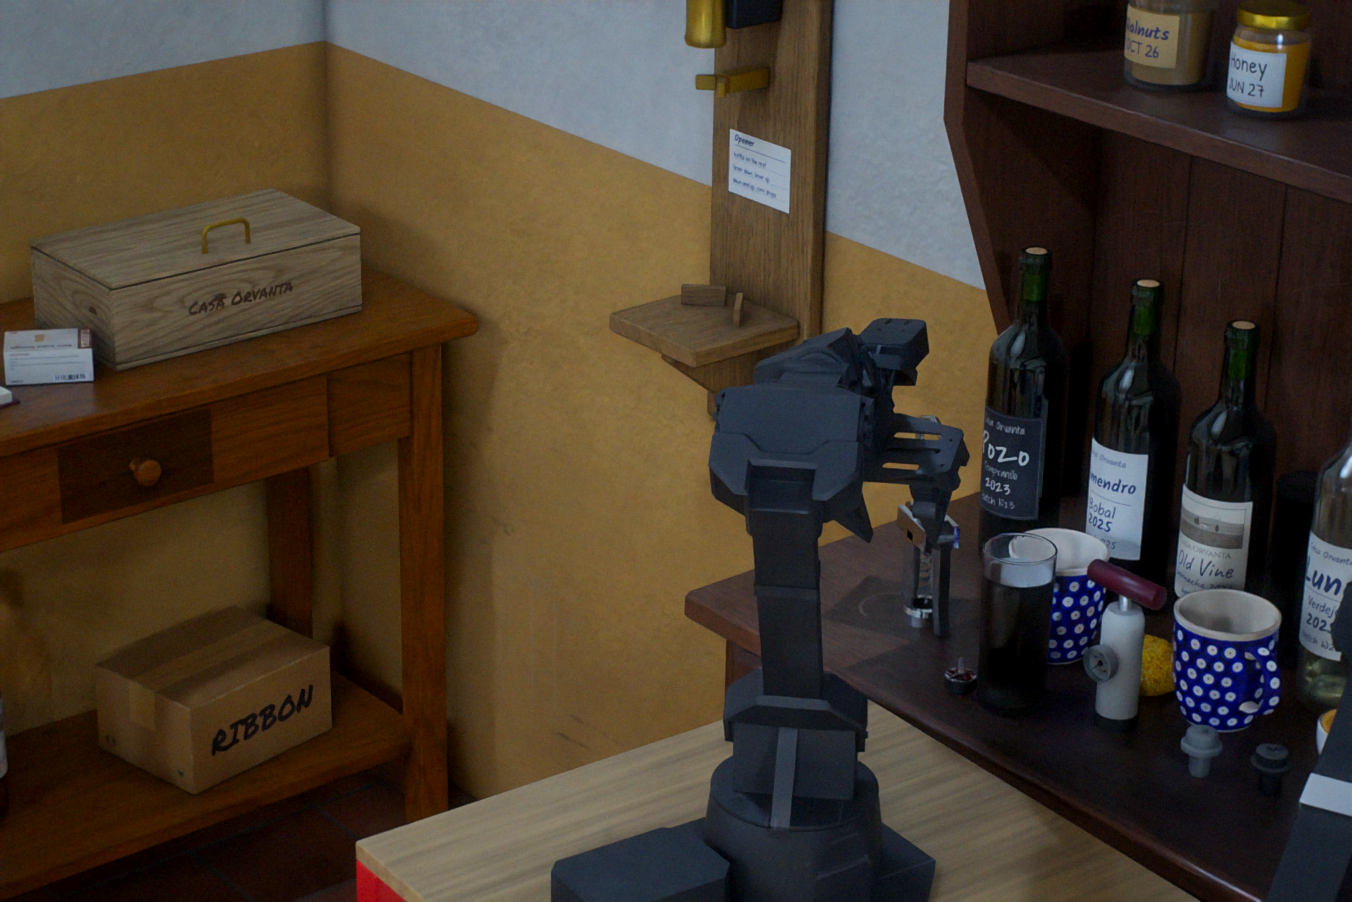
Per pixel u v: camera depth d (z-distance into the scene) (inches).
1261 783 91.11
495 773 154.28
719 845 82.78
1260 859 87.60
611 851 82.03
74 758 147.57
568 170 136.85
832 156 122.06
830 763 82.34
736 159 125.47
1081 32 105.69
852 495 73.28
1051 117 106.02
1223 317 105.48
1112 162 107.99
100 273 133.70
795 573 75.17
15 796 143.92
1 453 126.82
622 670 142.82
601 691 144.68
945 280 118.37
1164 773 92.41
